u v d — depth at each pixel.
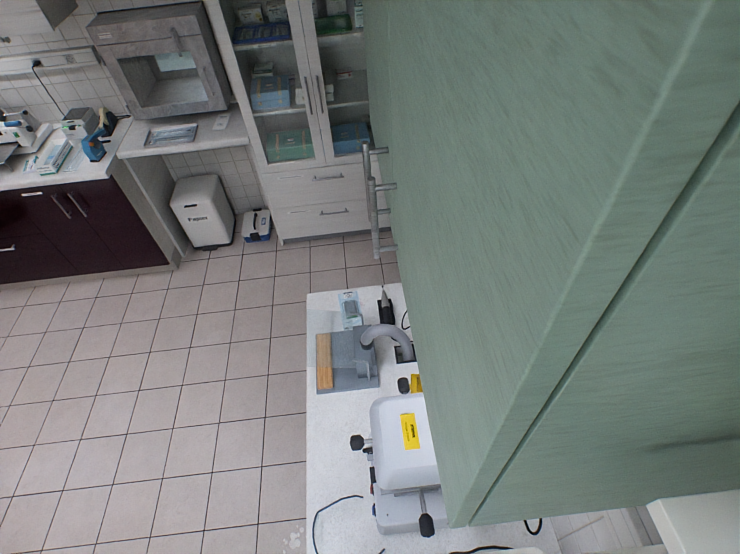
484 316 0.224
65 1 2.037
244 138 2.316
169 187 2.891
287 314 2.611
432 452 0.784
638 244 0.116
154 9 2.150
